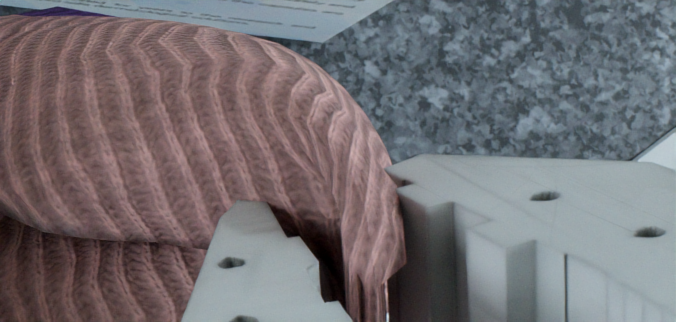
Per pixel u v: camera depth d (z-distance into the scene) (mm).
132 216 141
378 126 319
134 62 147
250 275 121
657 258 113
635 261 113
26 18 184
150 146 139
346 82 319
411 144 319
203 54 144
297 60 143
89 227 143
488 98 322
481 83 322
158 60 146
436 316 131
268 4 292
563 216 122
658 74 327
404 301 134
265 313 115
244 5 295
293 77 136
